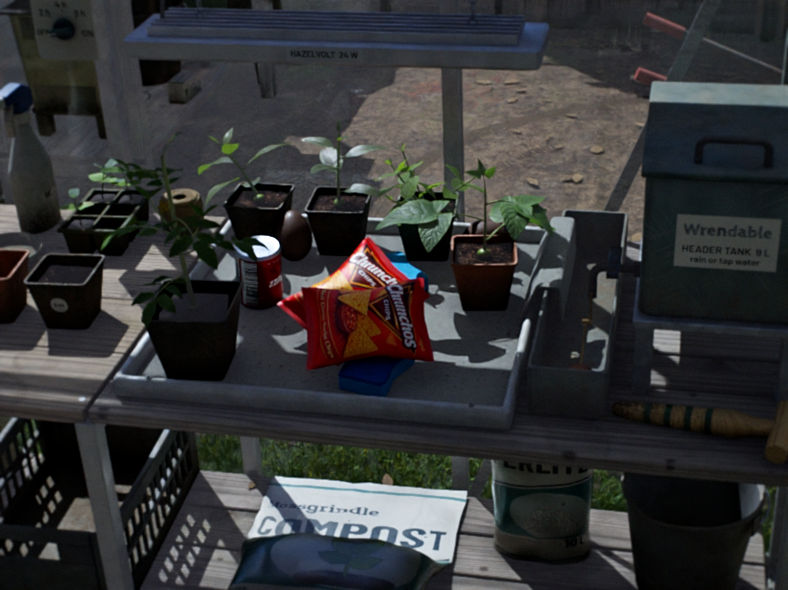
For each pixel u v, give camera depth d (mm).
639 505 2112
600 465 1561
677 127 1629
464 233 1984
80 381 1755
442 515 2272
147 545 2181
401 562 2021
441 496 2319
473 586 2125
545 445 1582
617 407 1617
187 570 2189
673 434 1590
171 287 1641
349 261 1805
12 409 1712
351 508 2299
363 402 1636
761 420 1554
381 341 1677
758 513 1952
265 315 1872
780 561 1571
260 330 1835
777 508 2273
